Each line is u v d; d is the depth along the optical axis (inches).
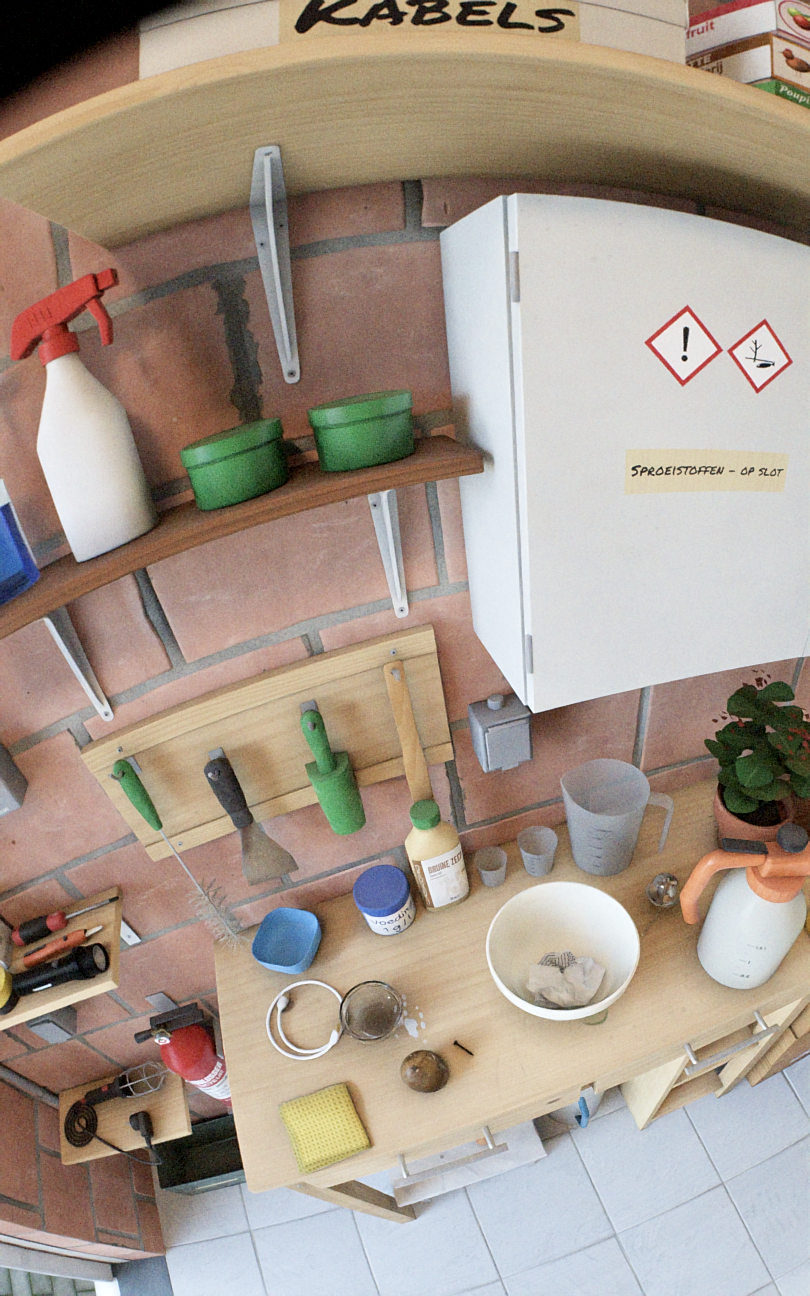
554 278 9.50
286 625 21.87
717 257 9.50
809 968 32.28
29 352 7.38
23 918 25.70
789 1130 57.32
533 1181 55.46
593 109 4.61
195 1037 37.15
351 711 25.85
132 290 8.61
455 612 24.73
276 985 32.26
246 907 33.53
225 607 19.98
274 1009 31.34
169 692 21.50
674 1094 56.83
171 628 19.55
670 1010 31.11
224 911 33.08
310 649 23.19
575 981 30.42
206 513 13.98
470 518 20.16
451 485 19.88
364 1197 38.62
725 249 9.27
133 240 6.91
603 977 31.42
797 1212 51.77
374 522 19.84
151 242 7.44
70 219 3.73
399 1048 30.06
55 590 12.24
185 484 15.44
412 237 11.08
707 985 31.93
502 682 28.84
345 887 35.88
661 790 40.75
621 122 5.22
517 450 13.92
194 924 32.64
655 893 33.65
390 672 24.13
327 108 3.41
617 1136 58.12
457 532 21.66
